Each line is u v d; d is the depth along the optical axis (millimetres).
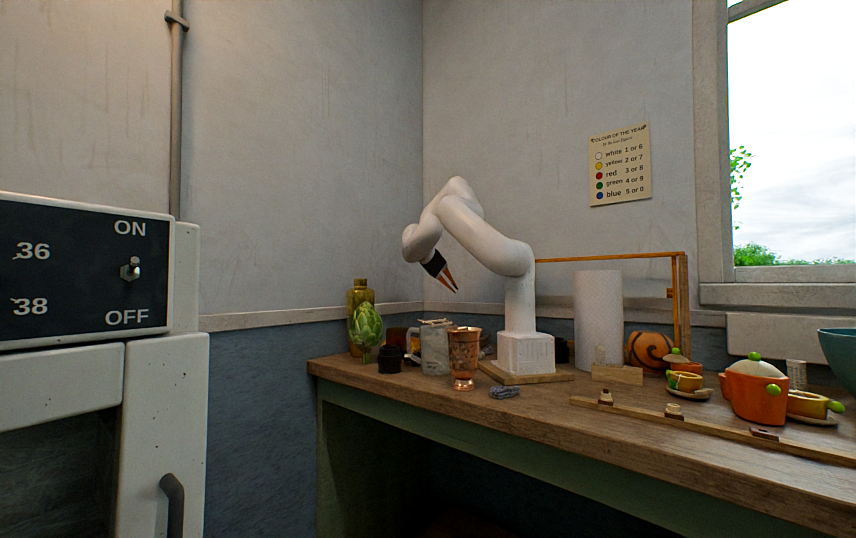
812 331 762
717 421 560
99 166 674
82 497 588
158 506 325
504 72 1296
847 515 363
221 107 855
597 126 1079
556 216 1155
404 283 1421
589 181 1084
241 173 890
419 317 1498
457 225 850
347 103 1192
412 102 1497
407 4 1486
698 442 485
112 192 687
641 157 995
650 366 800
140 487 315
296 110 1027
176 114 756
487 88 1342
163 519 328
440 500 1435
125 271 307
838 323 740
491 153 1323
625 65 1034
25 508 541
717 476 424
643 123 995
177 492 307
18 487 536
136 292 315
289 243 997
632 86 1021
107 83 688
